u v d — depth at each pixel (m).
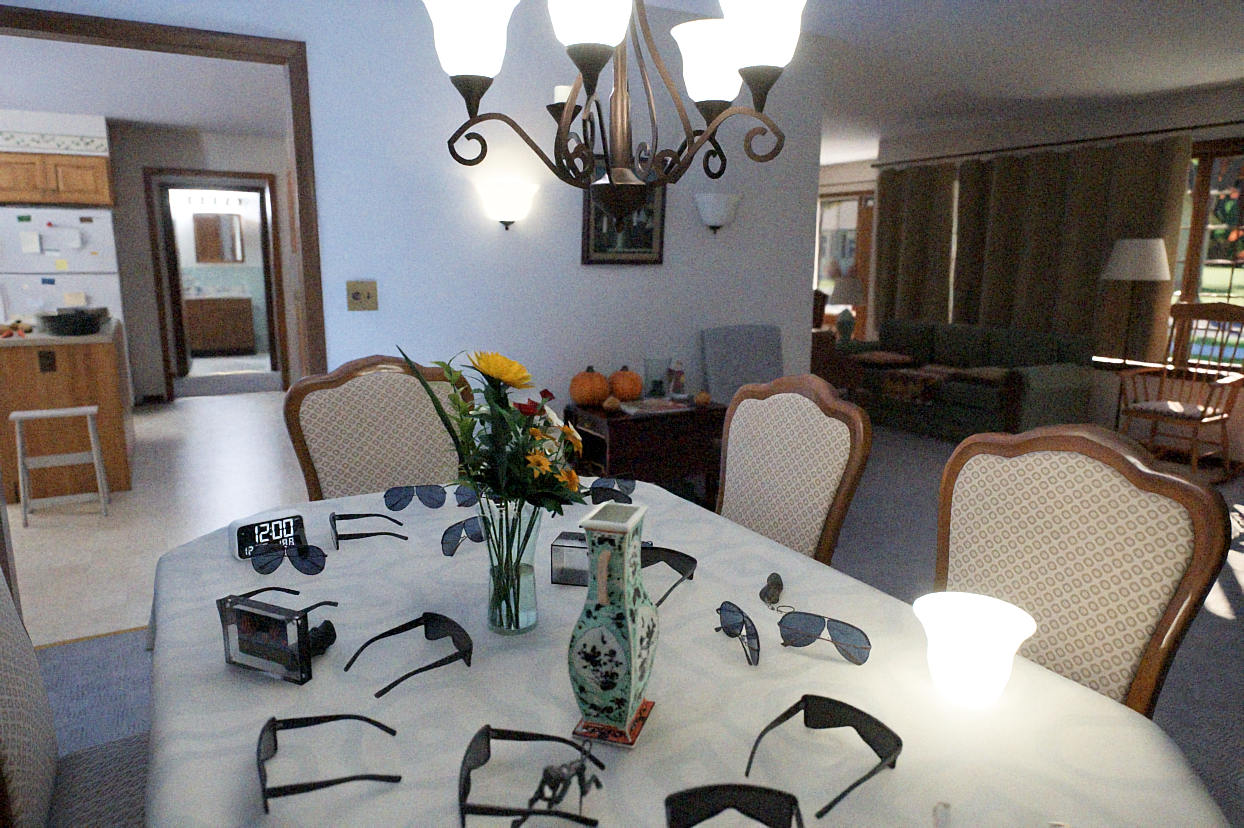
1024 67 4.692
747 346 4.003
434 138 3.195
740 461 2.058
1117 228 5.709
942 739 1.031
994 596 1.446
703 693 1.137
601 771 0.964
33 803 1.206
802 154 4.100
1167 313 5.535
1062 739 1.029
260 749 0.919
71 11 2.576
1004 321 6.659
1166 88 5.259
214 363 10.209
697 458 3.502
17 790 1.159
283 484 4.914
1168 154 5.420
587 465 3.602
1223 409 4.922
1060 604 1.344
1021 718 1.078
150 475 5.097
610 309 3.711
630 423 3.309
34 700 1.298
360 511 1.926
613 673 0.983
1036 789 0.936
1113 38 4.057
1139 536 1.260
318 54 2.943
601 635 0.986
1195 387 5.519
